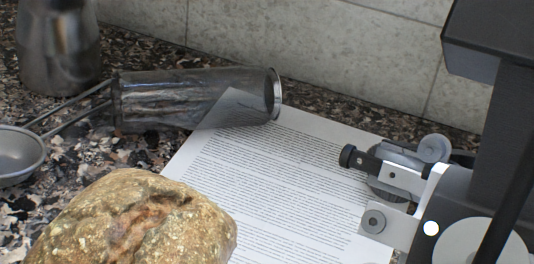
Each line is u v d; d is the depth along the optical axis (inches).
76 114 30.52
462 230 8.56
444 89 31.72
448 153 14.35
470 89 31.28
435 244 8.95
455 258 8.55
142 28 35.60
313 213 27.50
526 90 8.45
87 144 29.14
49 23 29.12
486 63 8.79
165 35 35.35
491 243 7.23
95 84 32.28
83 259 20.89
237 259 25.33
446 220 9.00
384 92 32.88
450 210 9.05
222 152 29.63
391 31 31.00
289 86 33.83
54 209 26.23
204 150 29.60
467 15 8.61
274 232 26.52
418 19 30.25
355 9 30.99
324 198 28.20
